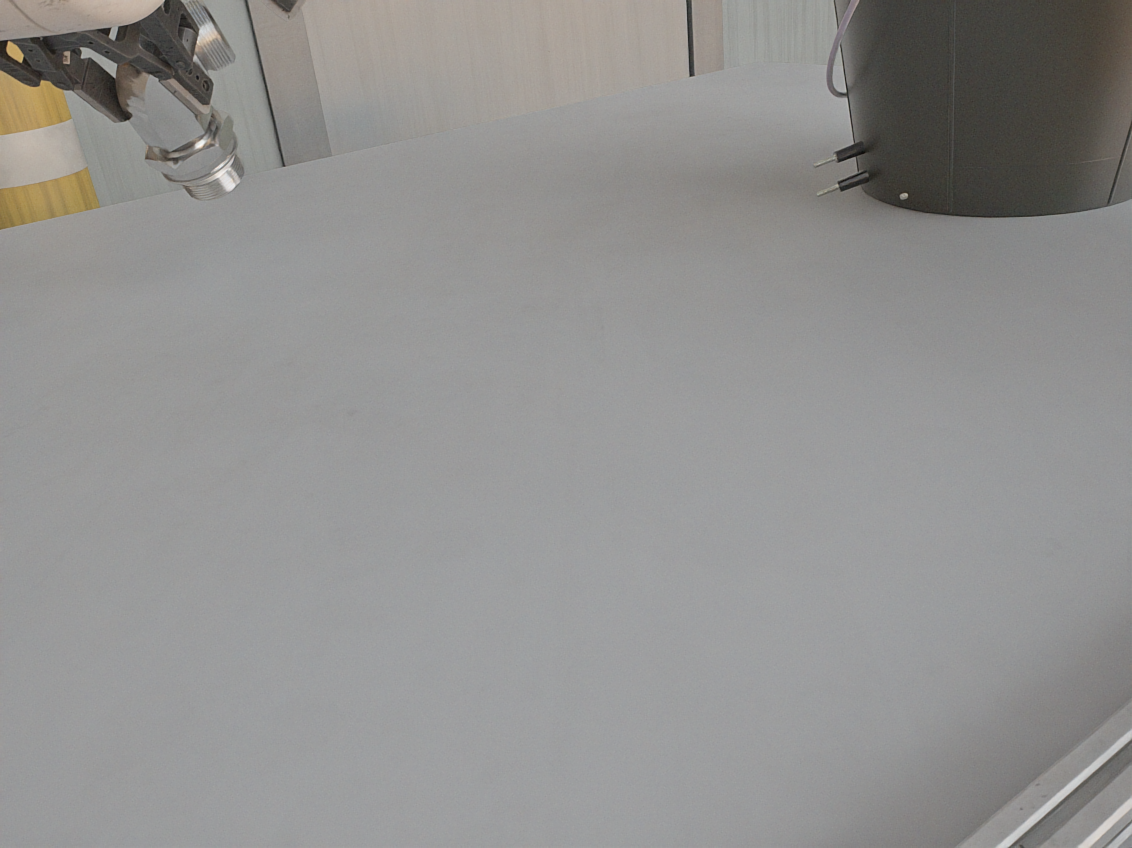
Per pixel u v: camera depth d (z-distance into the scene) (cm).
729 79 146.8
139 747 33.2
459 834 28.6
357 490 47.4
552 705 33.0
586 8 211.0
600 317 64.6
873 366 53.7
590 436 49.9
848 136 104.6
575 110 136.5
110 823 30.4
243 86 175.8
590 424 51.0
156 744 33.3
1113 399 47.7
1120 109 69.4
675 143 110.4
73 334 72.6
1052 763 28.7
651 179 96.6
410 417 54.0
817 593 36.8
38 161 118.5
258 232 93.9
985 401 48.9
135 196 171.3
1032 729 29.9
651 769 30.1
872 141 79.3
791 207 82.9
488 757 31.2
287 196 106.6
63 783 32.1
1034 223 72.6
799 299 63.8
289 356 64.1
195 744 33.1
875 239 73.1
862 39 75.3
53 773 32.5
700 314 63.3
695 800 28.9
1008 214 74.2
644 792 29.3
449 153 118.6
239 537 44.6
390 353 62.8
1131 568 36.2
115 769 32.4
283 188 110.5
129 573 42.9
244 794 30.9
